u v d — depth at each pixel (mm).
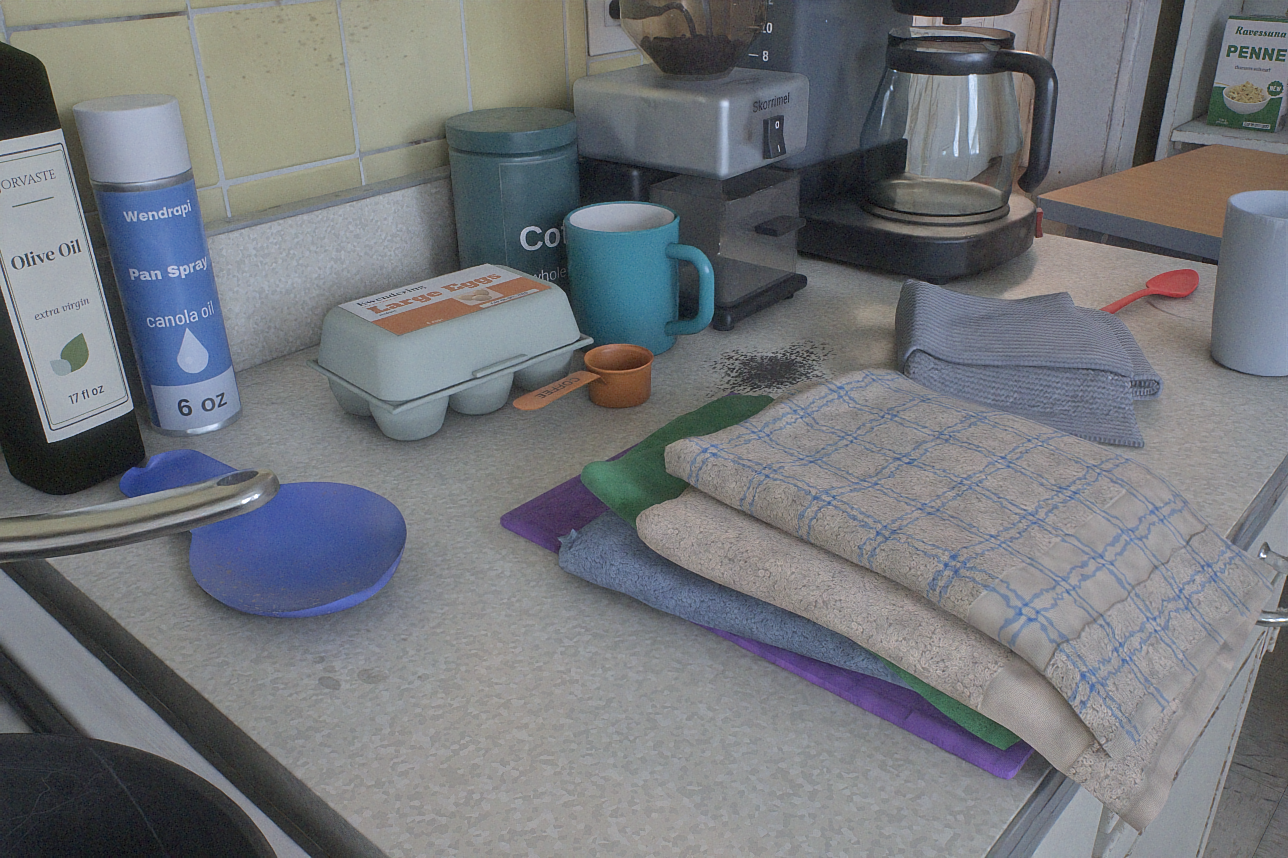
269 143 757
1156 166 1628
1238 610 481
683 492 530
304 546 553
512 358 682
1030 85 4879
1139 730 397
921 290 754
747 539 467
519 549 560
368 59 796
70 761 351
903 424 544
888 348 789
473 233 805
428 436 676
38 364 580
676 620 504
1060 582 435
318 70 769
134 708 471
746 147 773
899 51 891
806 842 387
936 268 898
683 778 415
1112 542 468
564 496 599
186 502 399
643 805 403
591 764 423
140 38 673
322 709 454
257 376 764
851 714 445
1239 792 1609
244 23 719
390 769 422
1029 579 427
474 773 419
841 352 784
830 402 564
